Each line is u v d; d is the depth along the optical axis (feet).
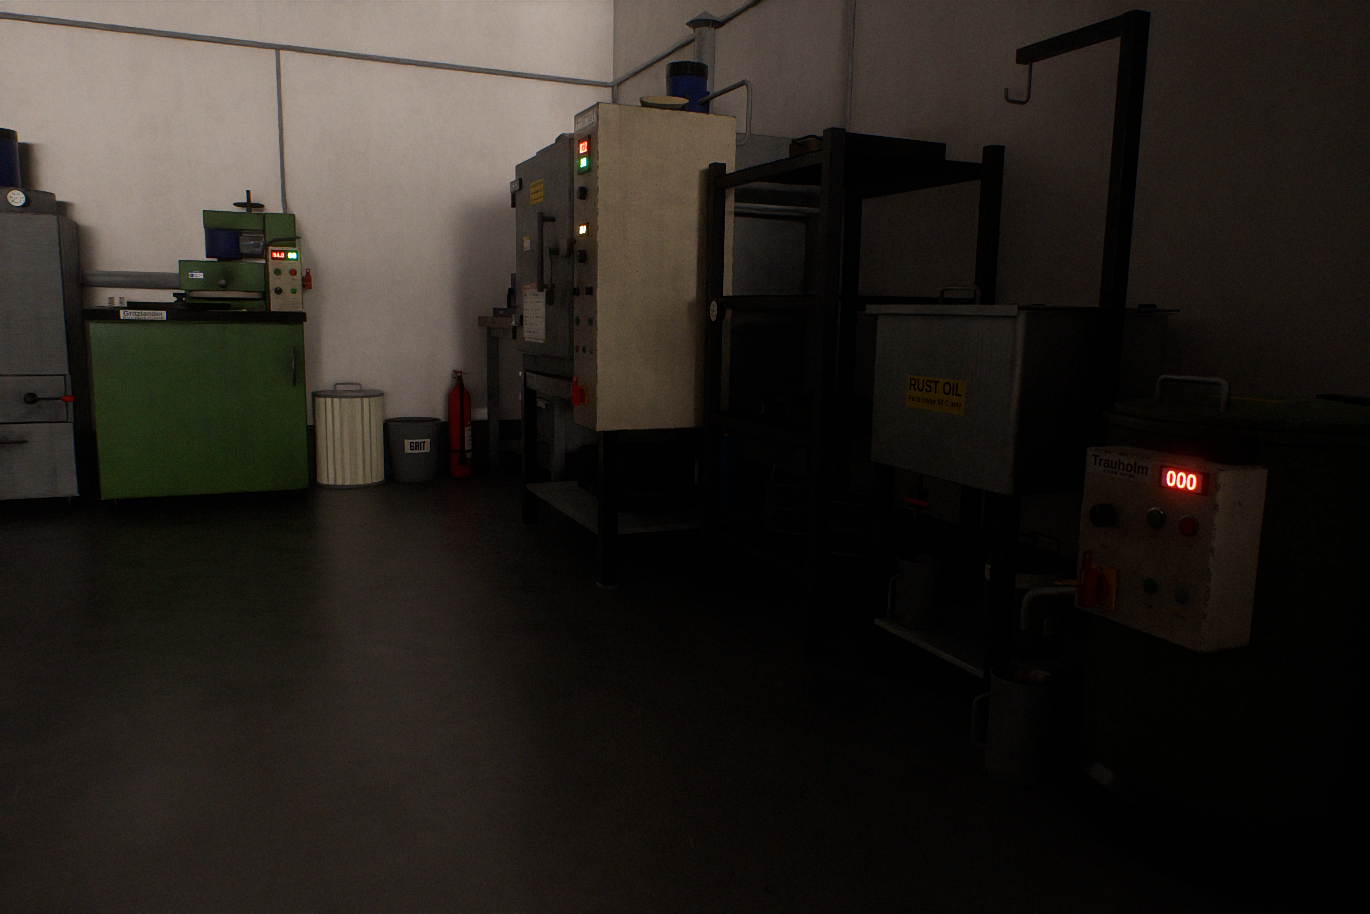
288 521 13.054
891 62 10.019
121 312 12.858
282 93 15.318
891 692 7.534
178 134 14.838
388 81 15.905
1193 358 6.976
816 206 11.439
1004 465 6.329
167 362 13.267
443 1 16.062
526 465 12.824
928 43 9.475
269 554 11.320
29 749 6.307
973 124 8.947
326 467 15.531
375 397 15.672
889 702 7.339
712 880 4.998
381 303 16.357
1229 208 6.672
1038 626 6.907
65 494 13.355
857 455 10.891
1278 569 4.717
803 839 5.404
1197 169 6.881
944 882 5.019
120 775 5.985
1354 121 5.903
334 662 7.942
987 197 8.349
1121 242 6.192
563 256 10.307
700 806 5.743
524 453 12.797
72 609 9.173
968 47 8.963
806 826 5.542
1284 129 6.298
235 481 13.821
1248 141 6.526
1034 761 6.028
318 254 15.861
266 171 15.386
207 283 13.833
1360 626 4.722
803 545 9.155
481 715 6.965
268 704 7.086
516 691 7.413
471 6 16.247
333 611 9.262
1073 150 7.893
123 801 5.675
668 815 5.634
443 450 17.122
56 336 13.049
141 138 14.654
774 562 8.810
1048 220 8.169
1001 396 6.323
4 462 13.020
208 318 13.277
